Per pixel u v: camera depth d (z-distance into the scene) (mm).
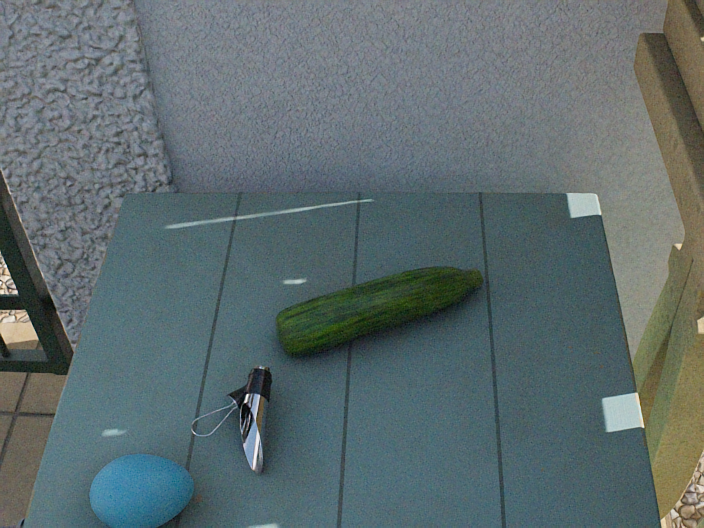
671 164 734
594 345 791
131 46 895
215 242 903
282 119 971
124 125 969
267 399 736
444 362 786
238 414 748
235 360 798
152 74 935
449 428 738
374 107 953
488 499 691
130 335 823
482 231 896
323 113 962
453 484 702
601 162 990
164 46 909
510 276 853
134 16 873
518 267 861
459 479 705
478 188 1026
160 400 771
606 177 1003
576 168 996
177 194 956
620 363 775
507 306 827
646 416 1036
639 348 1010
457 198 932
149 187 1033
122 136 980
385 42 894
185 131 988
